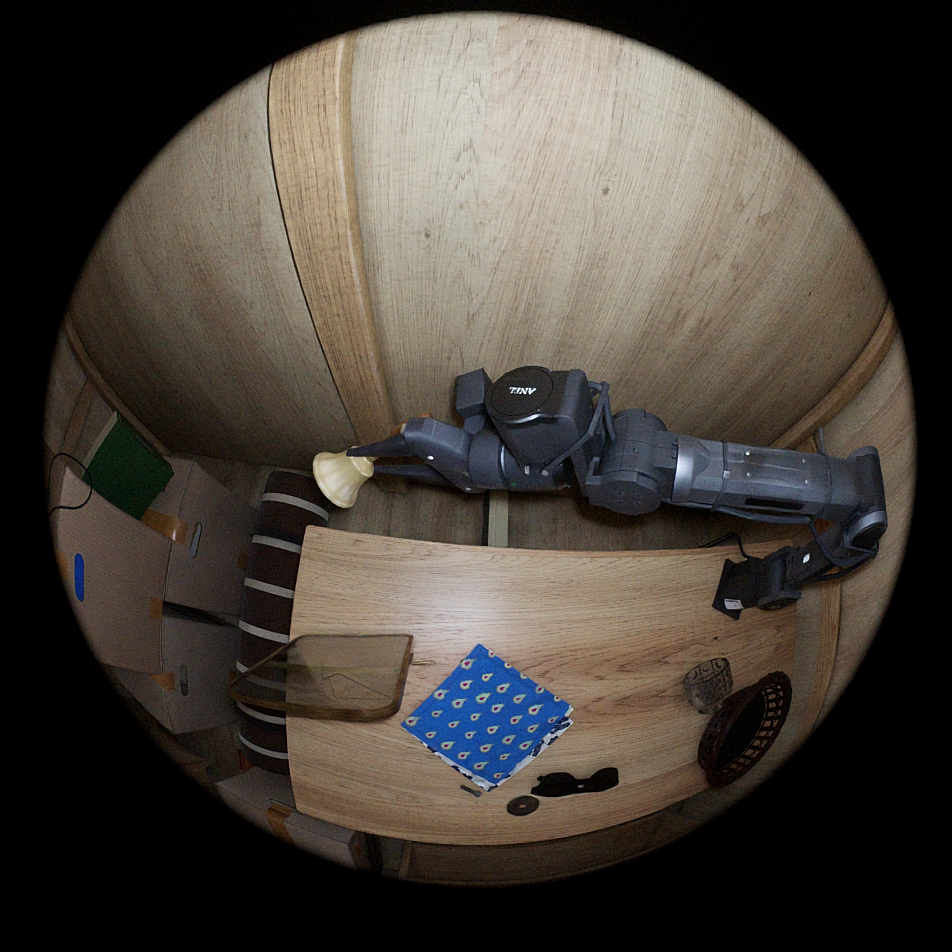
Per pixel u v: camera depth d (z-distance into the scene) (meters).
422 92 0.180
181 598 0.488
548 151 0.240
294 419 0.714
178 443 0.882
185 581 0.515
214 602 0.616
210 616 0.683
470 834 0.254
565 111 0.193
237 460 0.956
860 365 0.325
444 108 0.200
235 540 0.751
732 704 0.334
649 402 0.588
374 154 0.244
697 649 0.426
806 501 0.177
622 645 0.434
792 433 0.581
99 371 0.491
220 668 0.570
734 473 0.213
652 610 0.461
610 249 0.337
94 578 0.221
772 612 0.450
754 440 0.662
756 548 0.517
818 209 0.153
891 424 0.250
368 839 0.336
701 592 0.476
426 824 0.261
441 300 0.431
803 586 0.502
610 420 0.258
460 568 0.479
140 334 0.422
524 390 0.252
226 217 0.274
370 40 0.095
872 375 0.310
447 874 0.284
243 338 0.482
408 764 0.325
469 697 0.385
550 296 0.413
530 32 0.096
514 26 0.088
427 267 0.384
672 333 0.437
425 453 0.319
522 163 0.256
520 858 0.356
